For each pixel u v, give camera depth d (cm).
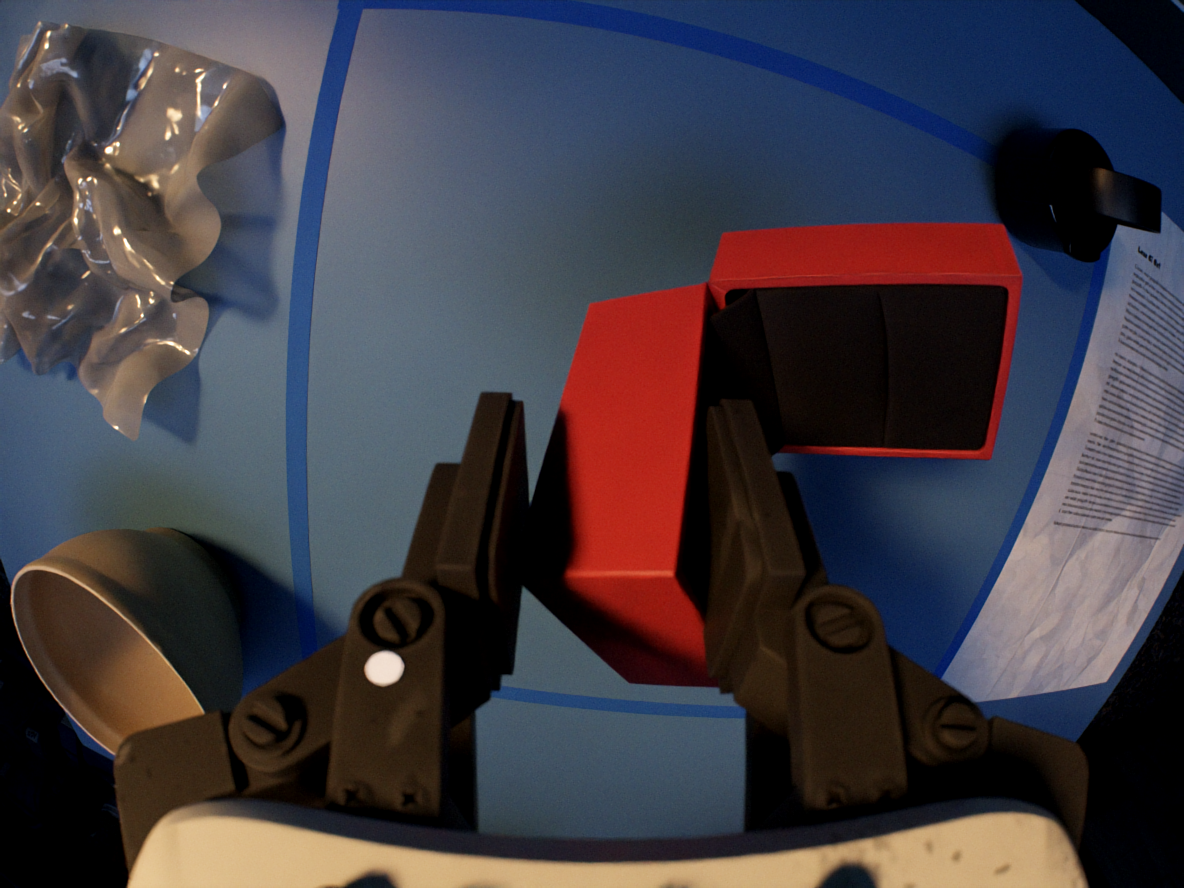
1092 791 151.1
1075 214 20.6
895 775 5.0
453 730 7.6
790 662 6.6
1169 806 127.9
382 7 20.6
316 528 30.6
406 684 5.9
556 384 28.1
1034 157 20.1
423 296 26.2
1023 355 28.2
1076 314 27.2
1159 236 24.9
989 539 33.0
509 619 8.6
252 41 20.5
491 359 27.5
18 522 30.0
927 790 5.8
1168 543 35.4
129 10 18.1
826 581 7.8
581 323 27.0
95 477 28.8
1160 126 21.7
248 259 24.8
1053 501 32.2
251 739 5.6
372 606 6.9
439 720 5.6
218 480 29.3
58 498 29.3
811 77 22.7
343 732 5.4
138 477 29.0
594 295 26.5
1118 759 166.8
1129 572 36.0
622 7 21.3
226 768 5.4
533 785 39.7
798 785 5.3
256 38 20.4
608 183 24.6
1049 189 19.1
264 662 34.5
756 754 7.4
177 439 28.2
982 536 32.8
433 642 6.4
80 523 30.1
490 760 38.4
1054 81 21.7
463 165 24.0
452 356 27.3
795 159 24.3
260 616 33.0
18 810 226.6
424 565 7.9
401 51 21.6
